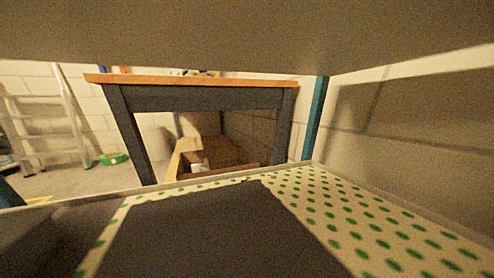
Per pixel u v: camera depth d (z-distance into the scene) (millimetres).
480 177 213
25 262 159
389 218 239
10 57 178
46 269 173
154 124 1639
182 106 437
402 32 132
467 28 127
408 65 262
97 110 1427
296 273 144
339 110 398
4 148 1305
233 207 238
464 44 163
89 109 1405
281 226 200
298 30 125
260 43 150
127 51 165
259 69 263
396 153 298
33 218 191
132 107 399
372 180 348
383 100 304
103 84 354
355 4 93
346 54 190
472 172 218
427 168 261
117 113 387
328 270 146
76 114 1390
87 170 1353
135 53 172
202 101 449
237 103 485
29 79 1204
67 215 260
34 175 1263
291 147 626
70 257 187
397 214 247
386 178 321
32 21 105
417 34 137
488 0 92
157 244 177
